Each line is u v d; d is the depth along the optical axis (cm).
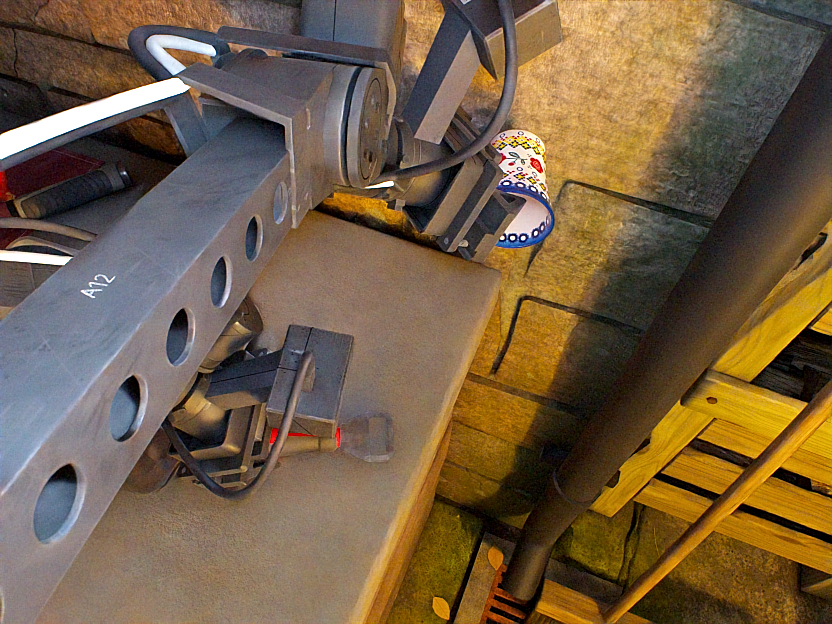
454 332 61.8
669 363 57.0
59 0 63.1
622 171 52.6
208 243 16.8
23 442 10.8
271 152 22.1
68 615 45.4
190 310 16.3
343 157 27.7
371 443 54.6
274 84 24.7
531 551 113.4
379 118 30.8
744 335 75.7
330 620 46.0
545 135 52.9
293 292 64.2
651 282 62.0
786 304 69.1
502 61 33.4
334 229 69.6
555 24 32.8
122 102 18.8
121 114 19.4
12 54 73.6
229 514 50.5
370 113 28.3
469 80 36.1
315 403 38.2
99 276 15.1
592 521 136.2
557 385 83.6
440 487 135.7
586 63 46.1
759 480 72.9
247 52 27.3
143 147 78.8
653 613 125.0
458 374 59.3
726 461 102.5
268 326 61.6
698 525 84.2
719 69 42.6
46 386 12.0
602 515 137.0
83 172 73.8
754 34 39.9
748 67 41.7
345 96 26.3
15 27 70.2
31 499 10.8
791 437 66.8
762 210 40.9
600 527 135.4
